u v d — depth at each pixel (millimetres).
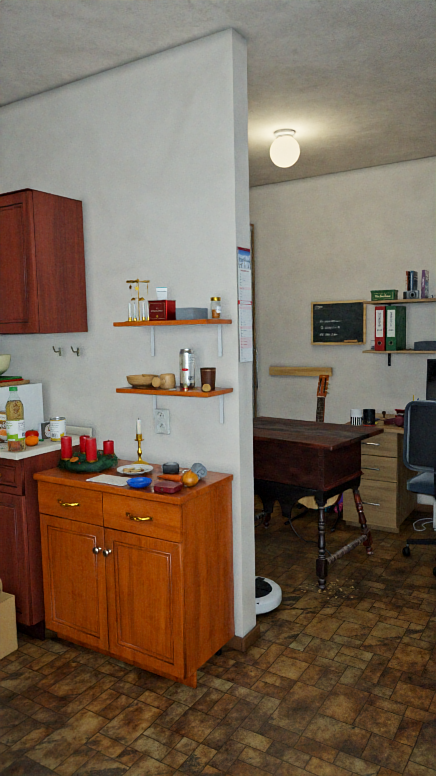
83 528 2441
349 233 4499
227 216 2391
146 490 2250
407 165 4222
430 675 2344
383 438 3873
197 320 2281
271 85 2854
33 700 2241
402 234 4288
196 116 2424
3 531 2646
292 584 3203
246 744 1978
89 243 2811
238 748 1960
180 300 2558
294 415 4900
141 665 2435
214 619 2401
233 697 2232
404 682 2302
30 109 2936
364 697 2215
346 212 4495
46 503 2551
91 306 2844
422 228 4209
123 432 2813
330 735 2013
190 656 2257
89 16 2194
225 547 2457
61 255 2685
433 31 2363
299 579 3264
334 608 2919
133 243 2667
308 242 4684
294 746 1964
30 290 2572
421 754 1915
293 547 3741
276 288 4875
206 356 2514
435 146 3891
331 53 2534
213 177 2409
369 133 3599
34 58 2520
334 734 2017
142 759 1920
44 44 2399
